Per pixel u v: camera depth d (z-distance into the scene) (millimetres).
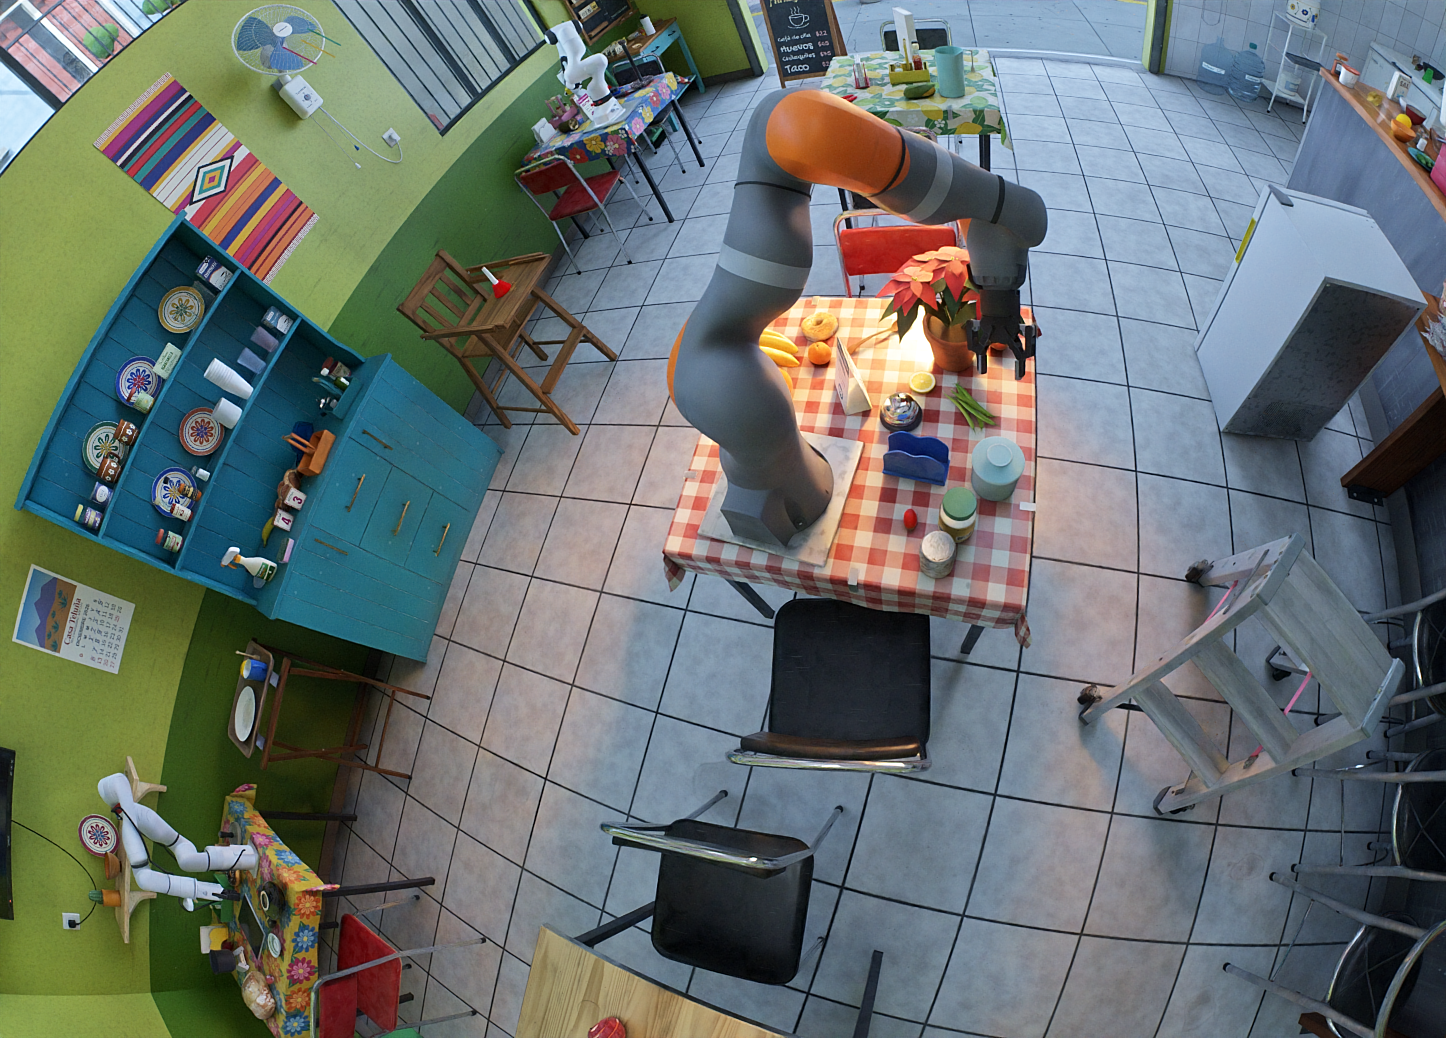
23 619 837
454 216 2400
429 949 1539
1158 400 1643
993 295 790
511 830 1917
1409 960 324
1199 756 1029
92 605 1115
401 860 2036
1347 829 894
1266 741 803
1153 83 2244
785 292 692
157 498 1273
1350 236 738
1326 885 864
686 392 812
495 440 2745
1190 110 2058
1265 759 841
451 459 2341
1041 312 1940
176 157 1008
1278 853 996
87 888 924
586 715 1988
